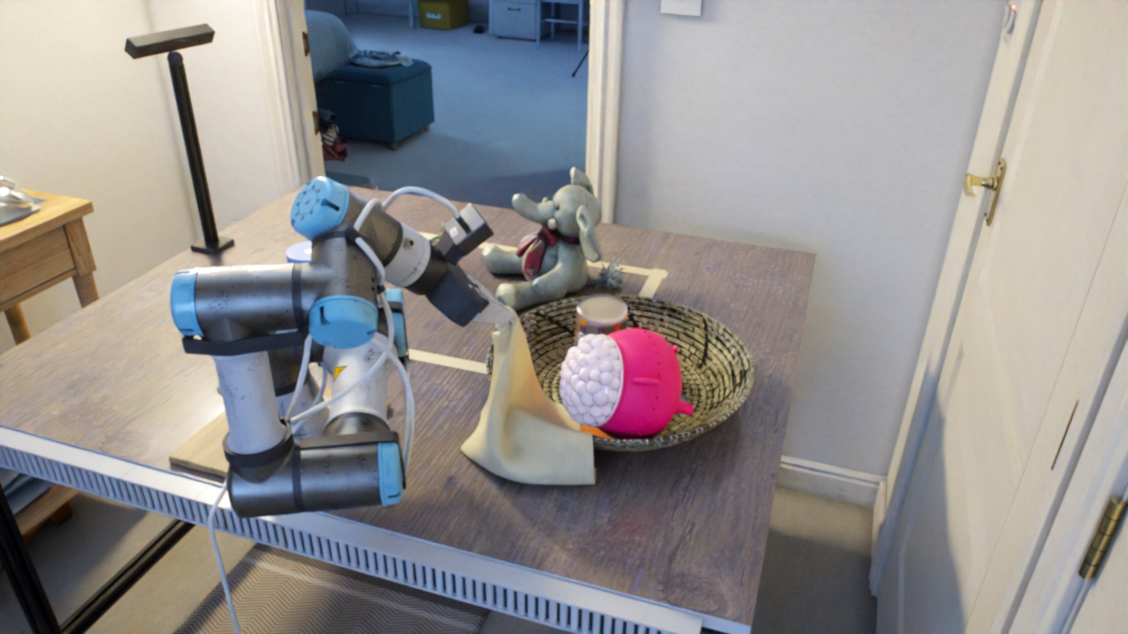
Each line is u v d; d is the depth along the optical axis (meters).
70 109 2.008
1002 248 1.213
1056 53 1.091
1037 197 1.054
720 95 1.781
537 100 5.558
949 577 1.152
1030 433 0.904
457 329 1.391
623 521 0.998
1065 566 0.662
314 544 0.984
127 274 2.267
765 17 1.680
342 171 4.250
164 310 1.427
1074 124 0.939
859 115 1.706
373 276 0.792
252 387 0.797
